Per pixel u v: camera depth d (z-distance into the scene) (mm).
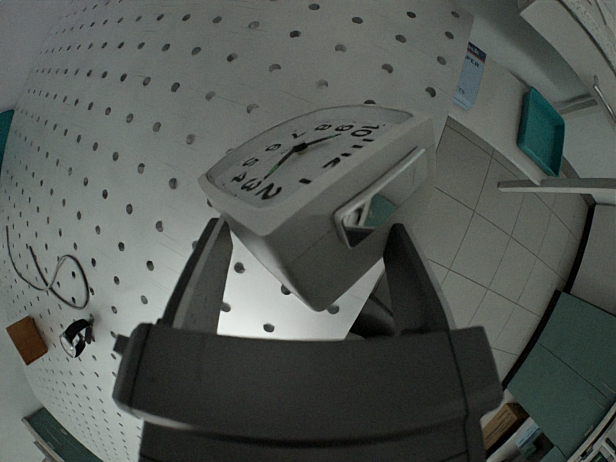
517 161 635
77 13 177
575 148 651
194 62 205
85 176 229
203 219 231
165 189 228
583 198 887
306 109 211
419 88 201
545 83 504
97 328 265
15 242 258
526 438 666
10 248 263
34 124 218
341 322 241
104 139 221
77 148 223
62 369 301
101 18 186
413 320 77
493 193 943
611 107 136
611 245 618
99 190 231
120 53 201
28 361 221
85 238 242
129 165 225
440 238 989
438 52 192
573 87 391
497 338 1058
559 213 927
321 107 210
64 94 210
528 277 996
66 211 238
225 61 204
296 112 211
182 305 66
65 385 313
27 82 201
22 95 206
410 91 202
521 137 591
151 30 196
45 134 221
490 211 957
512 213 951
